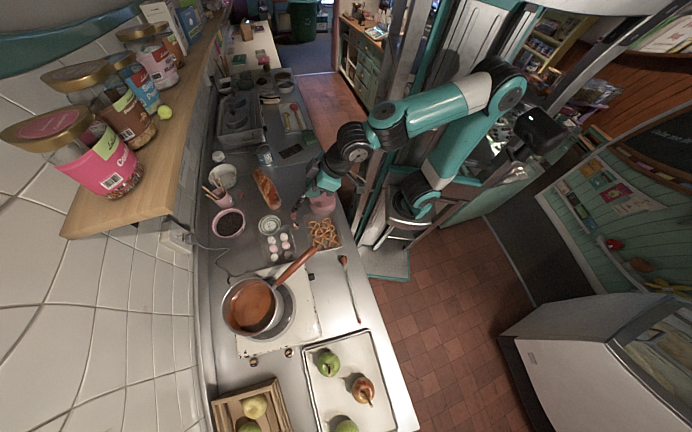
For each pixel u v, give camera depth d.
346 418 0.502
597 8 0.262
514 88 0.277
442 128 0.577
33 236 0.203
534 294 1.570
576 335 0.759
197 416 0.411
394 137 0.341
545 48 2.860
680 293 1.116
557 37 2.638
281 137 1.074
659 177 1.075
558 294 1.567
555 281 1.635
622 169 1.253
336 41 2.919
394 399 0.535
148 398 0.302
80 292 0.247
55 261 0.221
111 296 0.307
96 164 0.208
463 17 0.302
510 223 1.950
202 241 0.706
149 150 0.325
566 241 1.851
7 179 0.194
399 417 0.508
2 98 0.206
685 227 1.078
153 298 0.426
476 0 0.286
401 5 0.532
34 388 0.181
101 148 0.208
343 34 2.749
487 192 1.242
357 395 0.489
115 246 0.349
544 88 0.818
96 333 0.253
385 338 0.626
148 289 0.417
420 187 0.574
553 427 0.865
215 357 0.563
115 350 0.277
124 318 0.322
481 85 0.294
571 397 0.753
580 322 0.837
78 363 0.215
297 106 1.202
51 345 0.196
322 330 0.629
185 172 0.726
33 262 0.198
